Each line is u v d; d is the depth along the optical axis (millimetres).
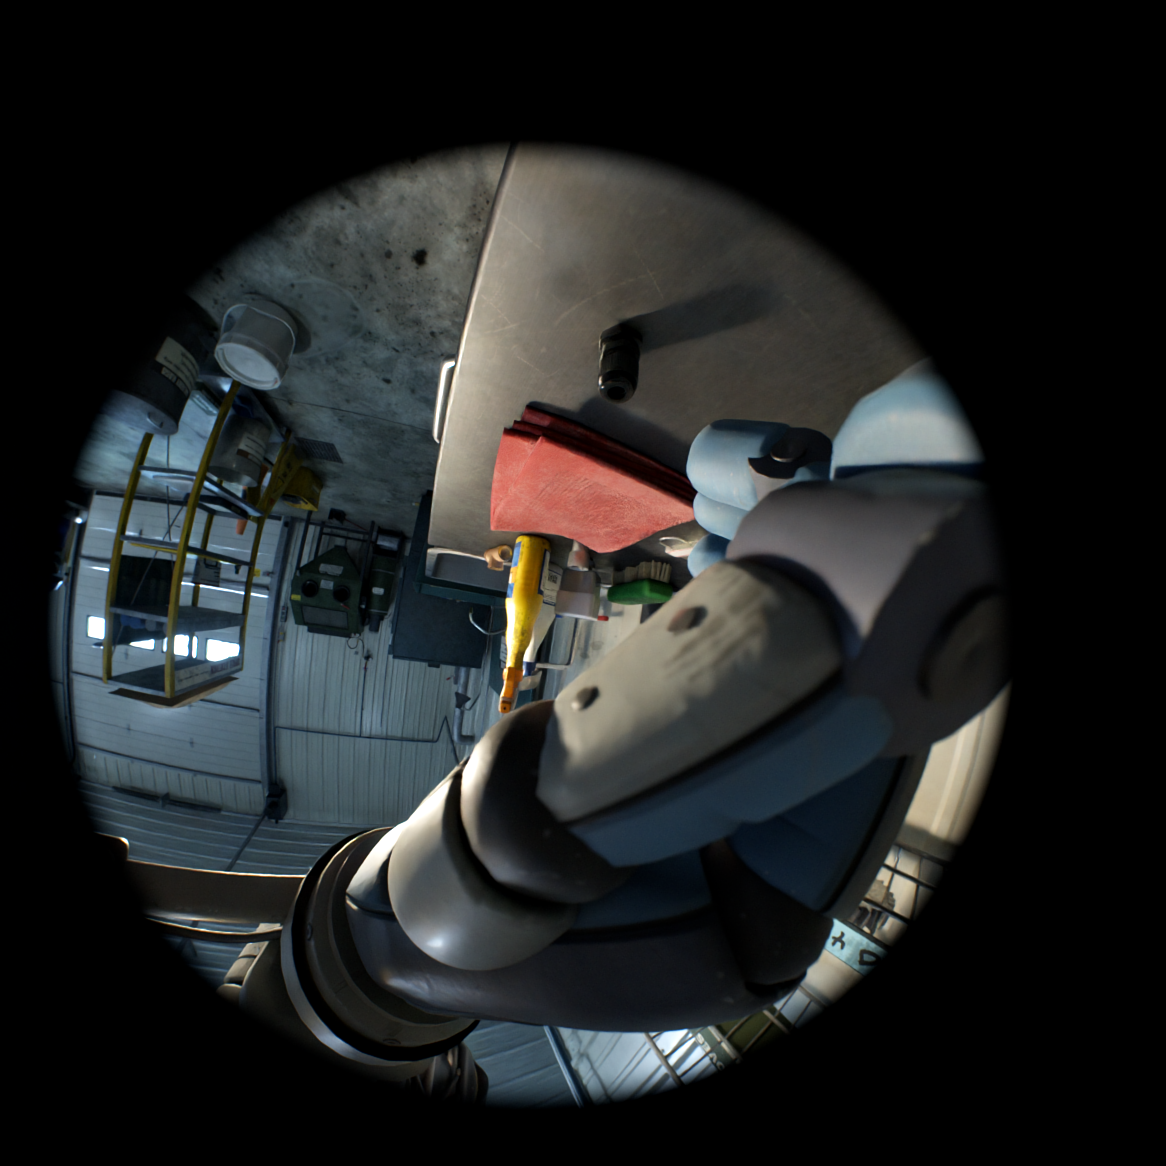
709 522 56
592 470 179
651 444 167
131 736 2424
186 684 903
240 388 870
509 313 92
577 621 1067
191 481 822
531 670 575
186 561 2779
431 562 779
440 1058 92
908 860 202
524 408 155
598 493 214
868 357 61
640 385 121
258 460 1216
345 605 3236
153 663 2614
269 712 3412
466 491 291
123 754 2343
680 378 110
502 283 78
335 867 55
